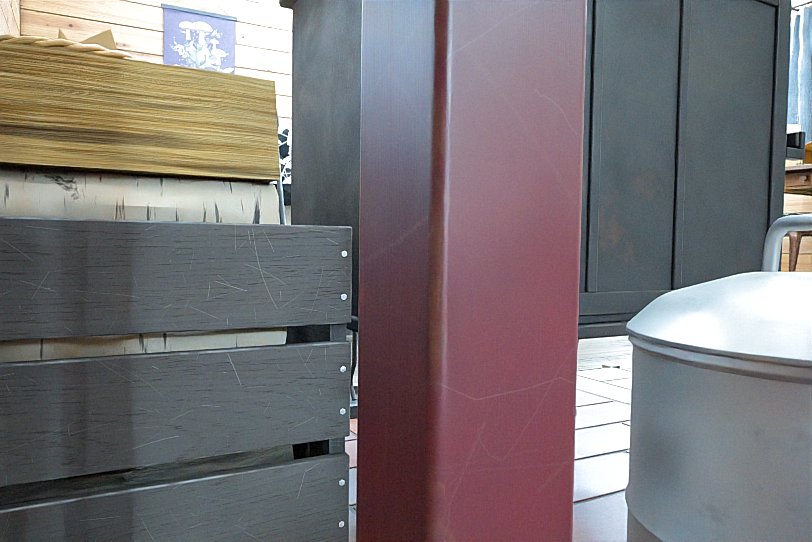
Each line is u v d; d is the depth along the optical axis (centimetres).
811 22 394.8
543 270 12.6
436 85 11.3
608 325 58.2
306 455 59.7
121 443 45.1
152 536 46.4
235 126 50.6
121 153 46.8
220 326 48.1
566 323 12.9
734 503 28.0
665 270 62.5
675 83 61.9
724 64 65.4
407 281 12.3
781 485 26.7
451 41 11.3
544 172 12.5
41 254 42.2
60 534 43.5
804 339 26.4
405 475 12.5
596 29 56.1
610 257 58.7
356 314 60.5
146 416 45.8
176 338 49.5
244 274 48.8
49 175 46.1
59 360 43.1
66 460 43.4
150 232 45.4
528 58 12.1
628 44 58.6
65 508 43.6
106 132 46.2
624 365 153.7
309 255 51.3
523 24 12.0
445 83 11.3
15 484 42.1
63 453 43.3
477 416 11.9
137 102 47.0
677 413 30.5
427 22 11.5
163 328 46.1
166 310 46.2
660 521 31.7
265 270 49.6
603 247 58.2
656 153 61.1
